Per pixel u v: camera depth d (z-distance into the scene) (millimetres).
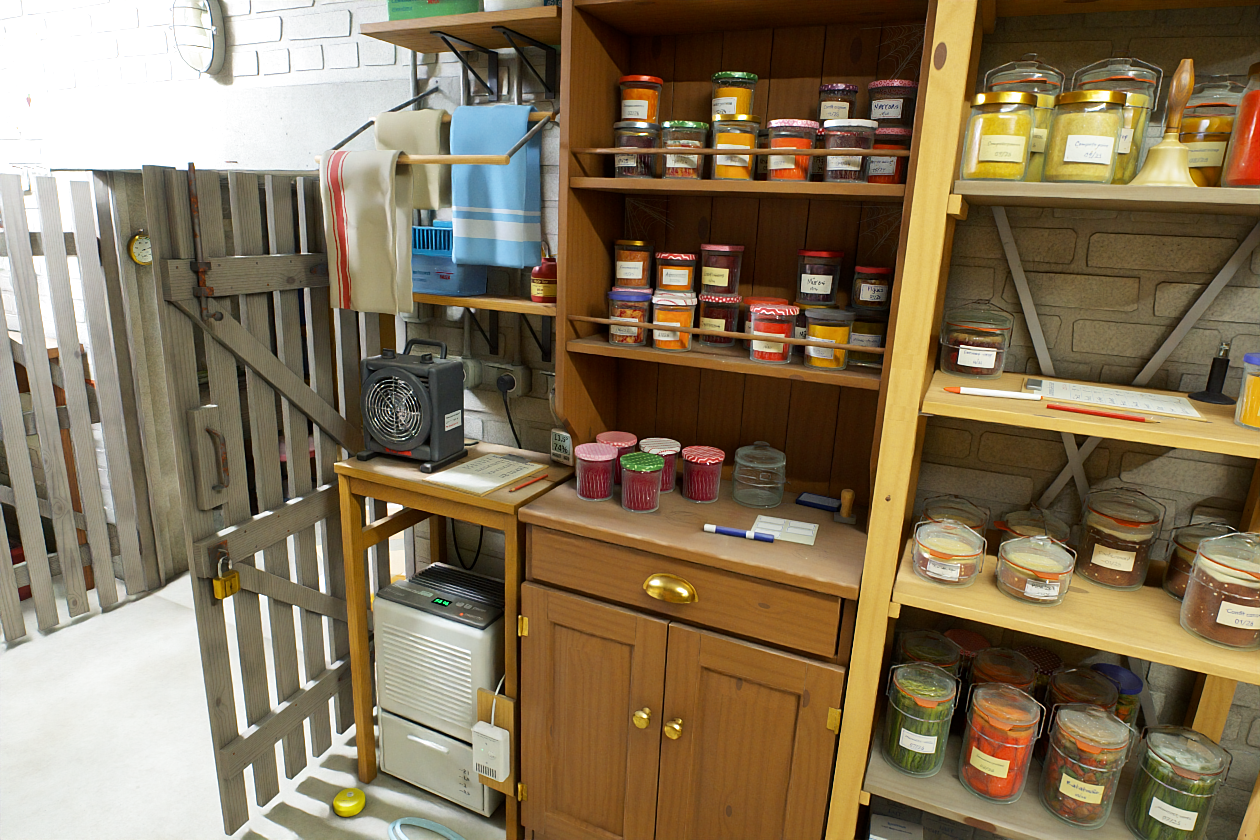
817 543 1298
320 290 1692
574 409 1496
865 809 1590
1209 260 1180
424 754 1770
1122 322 1252
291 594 1696
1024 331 1317
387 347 4087
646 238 1556
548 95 1599
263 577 1608
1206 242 1177
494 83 1647
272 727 1685
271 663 2312
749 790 1323
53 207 2213
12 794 1744
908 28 1269
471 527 1966
